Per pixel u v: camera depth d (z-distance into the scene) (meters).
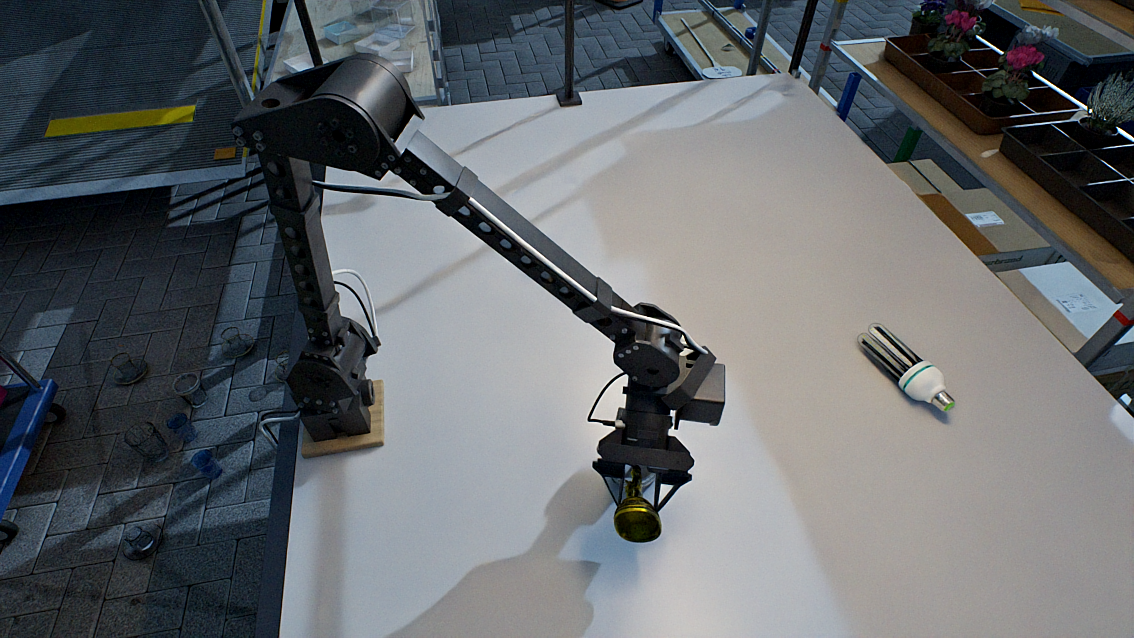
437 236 1.243
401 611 0.756
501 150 1.459
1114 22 1.193
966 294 1.132
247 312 2.280
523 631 0.741
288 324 2.240
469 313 1.098
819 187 1.359
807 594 0.770
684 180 1.376
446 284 1.149
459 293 1.133
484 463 0.895
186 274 2.422
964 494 0.861
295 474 0.882
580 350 1.040
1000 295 1.131
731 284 1.149
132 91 2.547
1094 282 1.281
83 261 2.473
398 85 0.531
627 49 3.802
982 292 1.136
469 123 1.543
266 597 0.769
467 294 1.131
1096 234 1.371
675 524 0.832
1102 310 1.595
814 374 1.006
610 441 0.741
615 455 0.704
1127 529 0.825
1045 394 0.978
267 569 0.793
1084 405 0.963
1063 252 1.340
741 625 0.745
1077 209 1.403
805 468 0.890
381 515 0.841
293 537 0.819
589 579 0.783
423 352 1.037
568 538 0.819
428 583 0.779
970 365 1.018
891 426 0.938
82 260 2.478
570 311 1.102
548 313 1.098
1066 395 0.977
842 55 1.998
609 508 0.848
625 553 0.805
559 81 3.515
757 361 1.024
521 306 1.110
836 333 1.067
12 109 2.466
